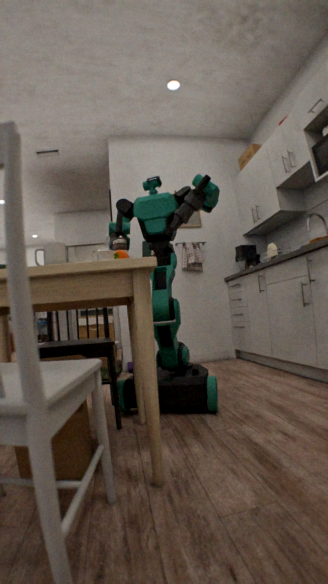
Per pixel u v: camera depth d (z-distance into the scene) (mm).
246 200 3037
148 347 855
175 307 1627
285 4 1428
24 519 652
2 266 1043
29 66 1938
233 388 1908
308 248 1662
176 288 3108
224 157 3324
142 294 865
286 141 2130
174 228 1353
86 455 915
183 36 1812
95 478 900
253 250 2994
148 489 814
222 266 3189
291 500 643
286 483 730
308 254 1716
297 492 672
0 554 500
